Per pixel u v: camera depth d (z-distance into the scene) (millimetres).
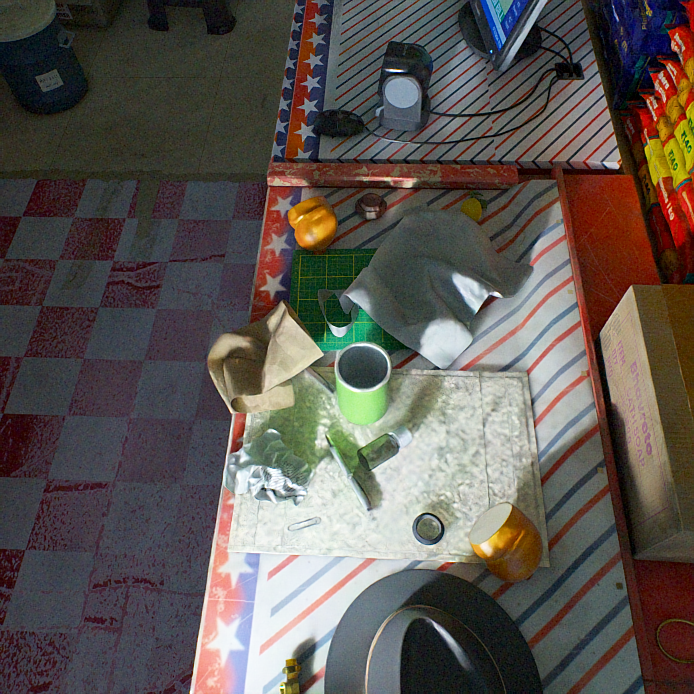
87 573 1607
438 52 1393
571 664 773
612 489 862
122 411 1842
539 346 1000
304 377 998
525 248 1105
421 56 1162
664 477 751
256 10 2874
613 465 880
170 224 2214
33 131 2491
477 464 915
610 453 889
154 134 2460
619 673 749
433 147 1237
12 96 2608
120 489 1719
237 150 2399
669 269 1133
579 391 942
